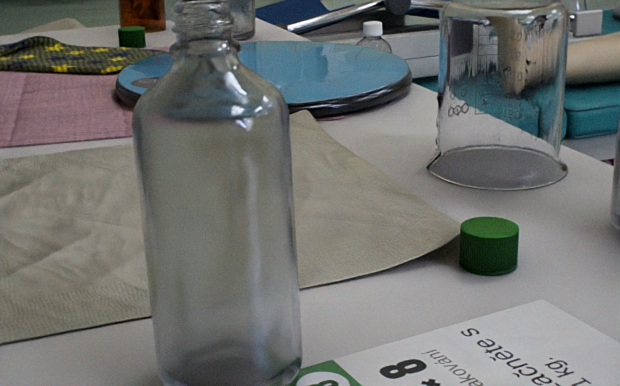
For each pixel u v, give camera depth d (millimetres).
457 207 428
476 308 334
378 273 364
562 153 498
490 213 420
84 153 515
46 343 318
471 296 343
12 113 597
